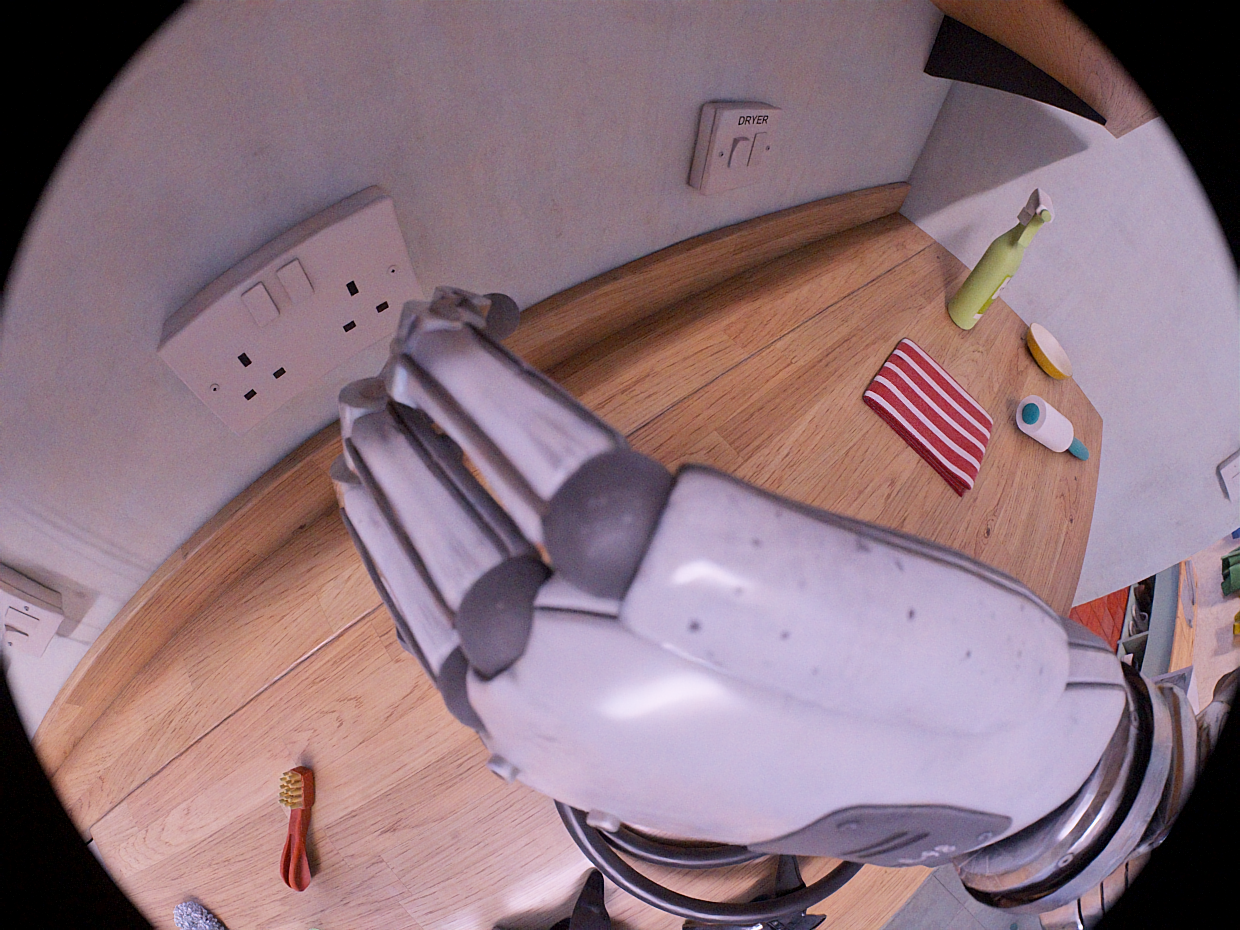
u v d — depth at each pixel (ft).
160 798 0.543
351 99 0.420
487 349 0.196
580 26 0.526
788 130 1.114
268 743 0.751
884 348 1.496
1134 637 3.360
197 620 0.854
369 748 0.803
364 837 0.691
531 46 0.522
